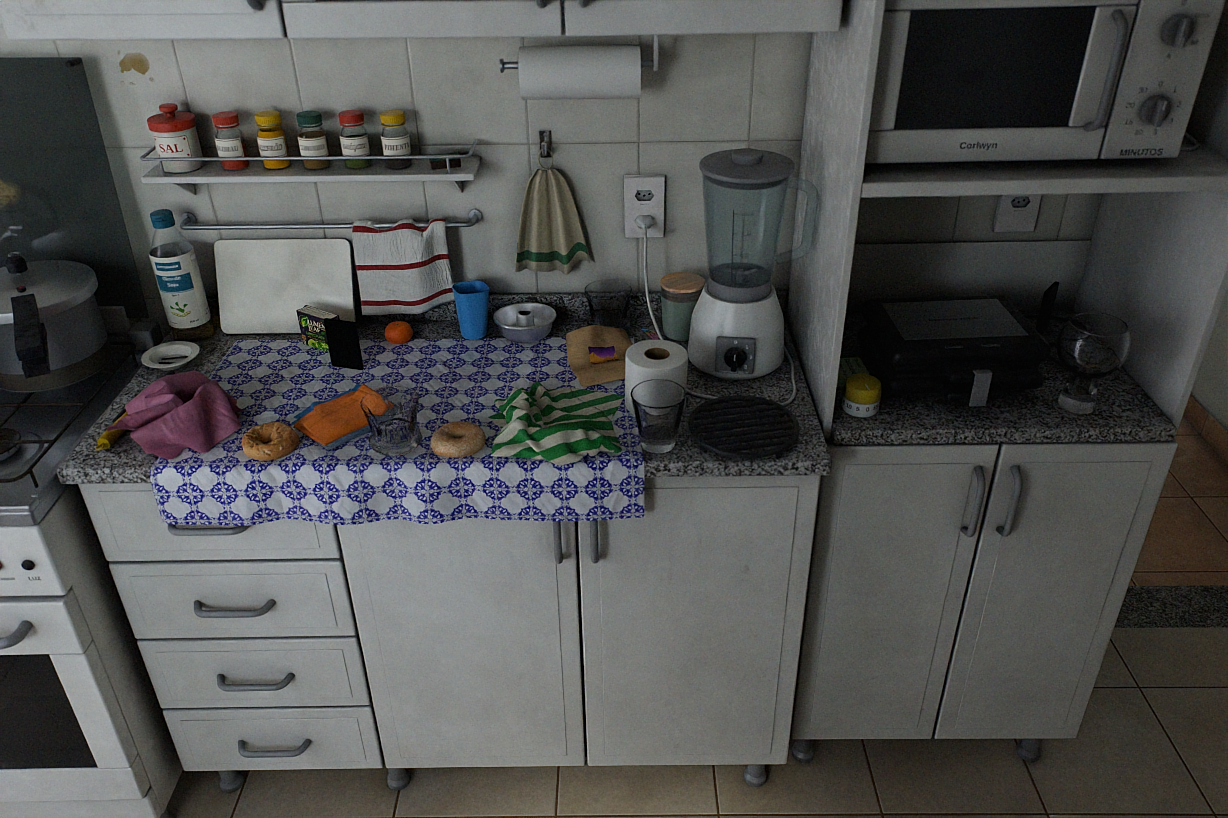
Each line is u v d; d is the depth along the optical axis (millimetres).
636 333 1922
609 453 1574
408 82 1755
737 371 1735
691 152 1822
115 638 1767
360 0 1420
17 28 1434
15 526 1541
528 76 1636
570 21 1426
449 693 1861
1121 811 2023
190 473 1557
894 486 1680
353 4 1415
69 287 1718
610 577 1709
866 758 2136
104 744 1791
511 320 1947
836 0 1412
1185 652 2385
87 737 1781
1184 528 2775
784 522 1645
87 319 1758
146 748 1879
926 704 1965
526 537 1662
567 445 1547
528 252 1907
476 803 2054
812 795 2060
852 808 2033
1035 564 1771
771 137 1807
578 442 1553
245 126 1797
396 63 1738
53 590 1606
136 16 1425
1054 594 1809
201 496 1574
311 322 1850
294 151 1821
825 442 1596
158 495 1574
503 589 1724
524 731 1918
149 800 1896
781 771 2110
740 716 1895
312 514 1597
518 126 1796
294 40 1718
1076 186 1423
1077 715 1981
